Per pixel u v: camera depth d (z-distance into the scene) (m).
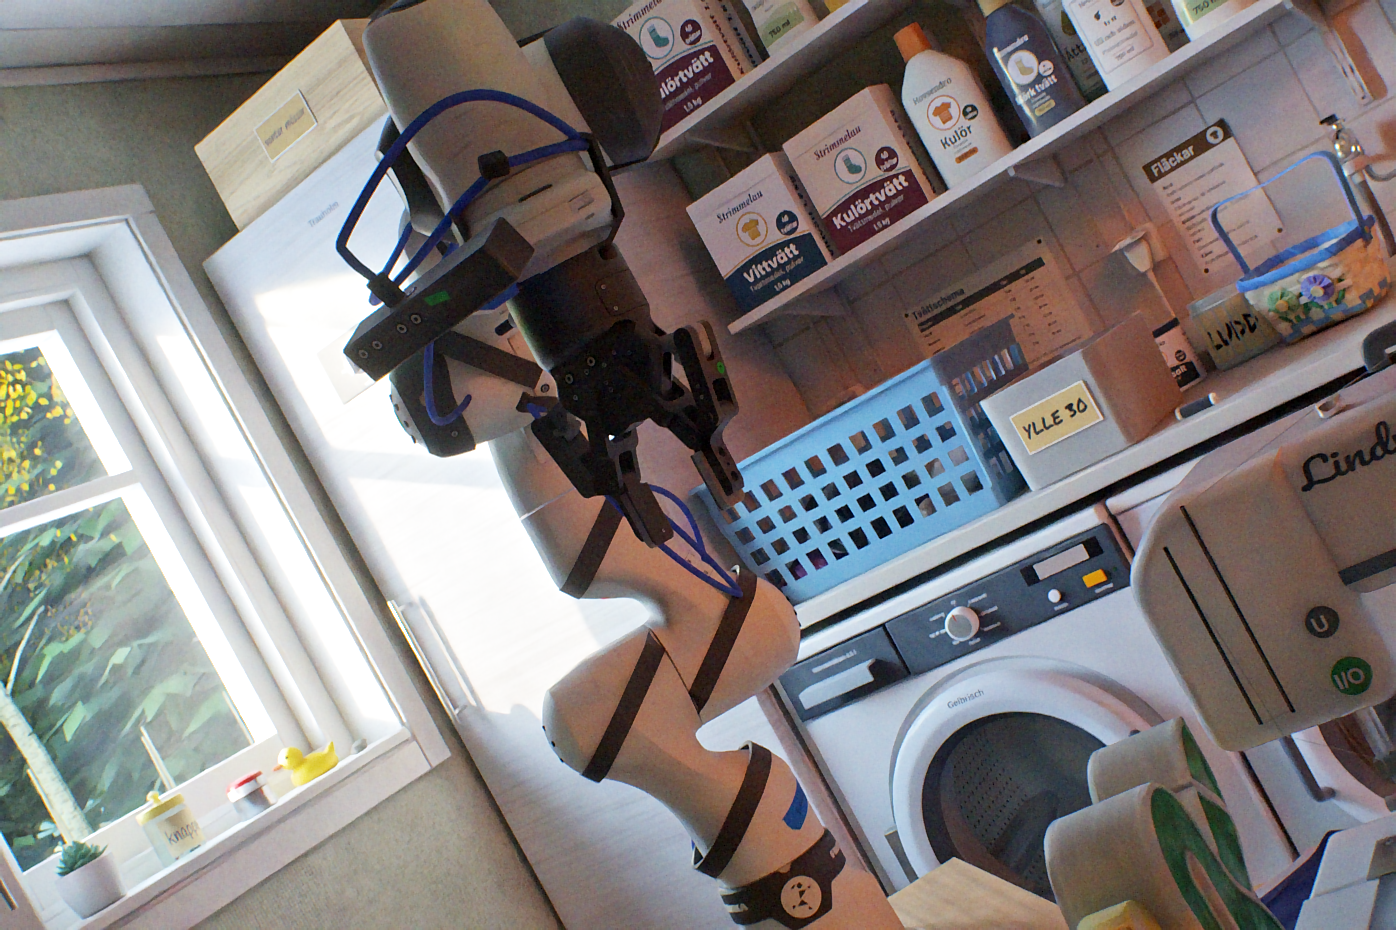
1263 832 2.277
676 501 1.531
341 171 2.679
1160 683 2.290
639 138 1.056
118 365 2.812
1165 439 2.194
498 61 0.946
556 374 0.991
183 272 2.841
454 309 0.868
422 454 2.753
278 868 2.482
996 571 2.367
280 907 2.471
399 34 0.942
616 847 2.778
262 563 2.857
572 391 0.986
